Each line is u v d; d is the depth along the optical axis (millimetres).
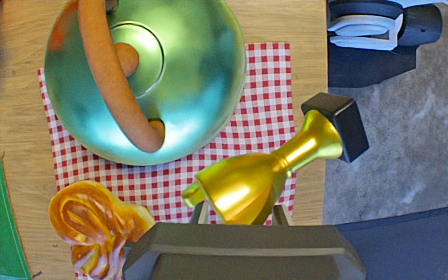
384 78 1056
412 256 1424
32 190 439
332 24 623
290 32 431
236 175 232
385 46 880
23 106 414
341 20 564
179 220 469
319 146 256
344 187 1307
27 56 400
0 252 447
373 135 1274
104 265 433
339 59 1028
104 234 416
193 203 276
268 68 437
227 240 153
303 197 481
